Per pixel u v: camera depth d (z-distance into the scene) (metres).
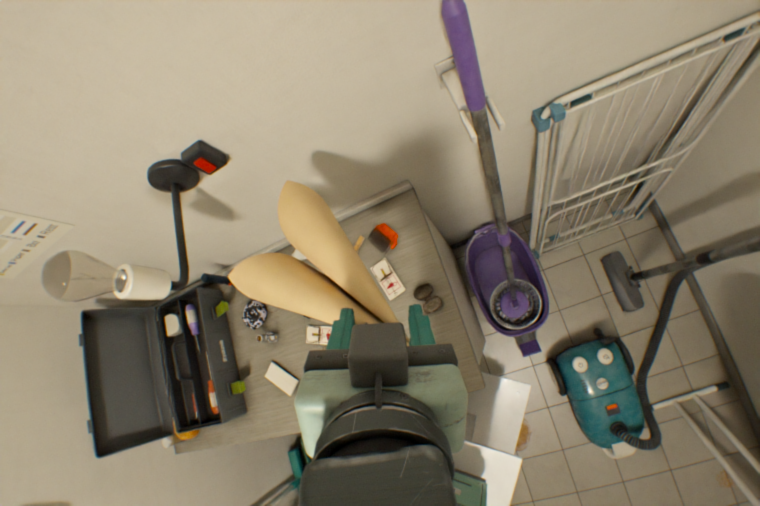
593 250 1.401
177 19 0.293
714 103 0.775
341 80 0.443
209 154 0.468
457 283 1.155
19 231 0.492
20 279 0.636
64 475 0.700
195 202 0.608
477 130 0.471
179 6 0.282
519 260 1.505
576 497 1.272
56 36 0.263
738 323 1.018
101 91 0.332
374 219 0.845
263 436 0.874
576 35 0.472
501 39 0.446
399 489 0.114
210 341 0.873
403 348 0.168
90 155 0.410
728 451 1.095
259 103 0.436
